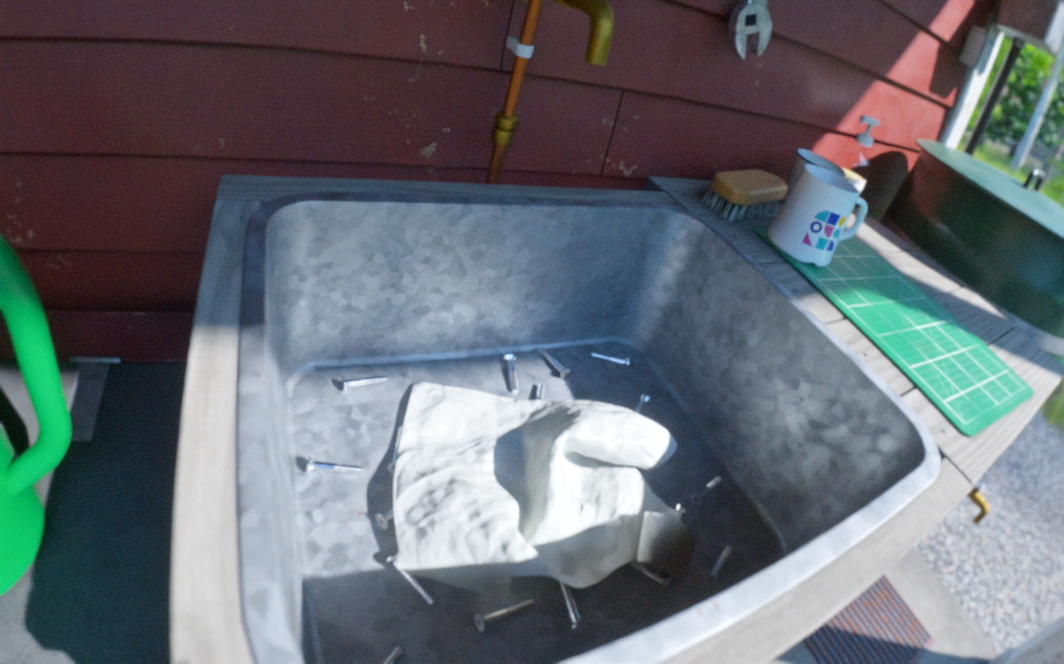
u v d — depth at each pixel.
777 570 0.226
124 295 0.575
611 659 0.181
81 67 0.439
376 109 0.568
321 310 0.525
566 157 0.679
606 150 0.696
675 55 0.654
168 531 0.362
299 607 0.268
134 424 0.441
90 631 0.267
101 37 0.428
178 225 0.555
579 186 0.719
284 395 0.498
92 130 0.468
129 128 0.483
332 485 0.429
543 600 0.370
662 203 0.643
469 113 0.607
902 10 0.748
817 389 0.444
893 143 0.936
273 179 0.492
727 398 0.546
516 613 0.351
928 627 0.883
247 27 0.476
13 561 0.268
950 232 0.712
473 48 0.564
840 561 0.234
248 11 0.469
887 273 0.604
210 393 0.268
